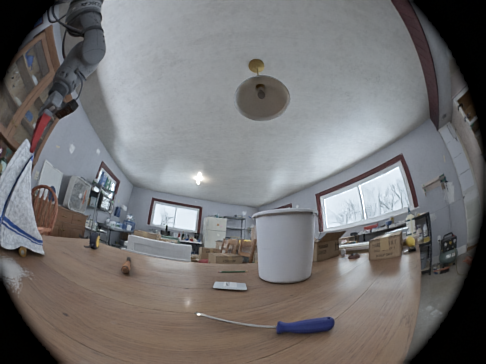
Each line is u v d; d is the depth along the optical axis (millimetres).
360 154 2166
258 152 2528
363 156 2203
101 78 977
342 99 1255
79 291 101
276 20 650
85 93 1068
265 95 955
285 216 480
